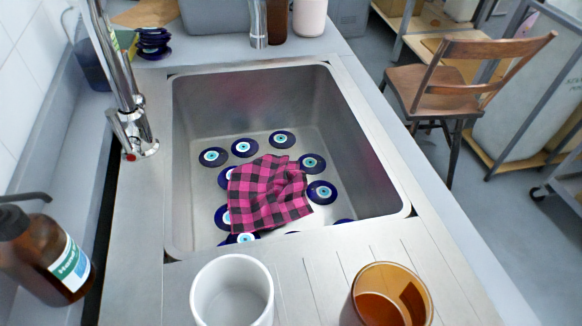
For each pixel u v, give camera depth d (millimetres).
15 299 395
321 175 795
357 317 396
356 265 440
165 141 580
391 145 599
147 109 635
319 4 805
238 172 759
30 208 450
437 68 1638
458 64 2105
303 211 722
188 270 425
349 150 706
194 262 433
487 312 406
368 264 442
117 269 422
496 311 408
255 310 386
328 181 783
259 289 390
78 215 475
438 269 441
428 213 502
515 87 1547
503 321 400
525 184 1763
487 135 1748
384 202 579
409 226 485
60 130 565
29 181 456
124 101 484
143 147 541
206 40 829
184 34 844
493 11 3173
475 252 464
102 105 642
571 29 1239
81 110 629
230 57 780
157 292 405
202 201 729
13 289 394
